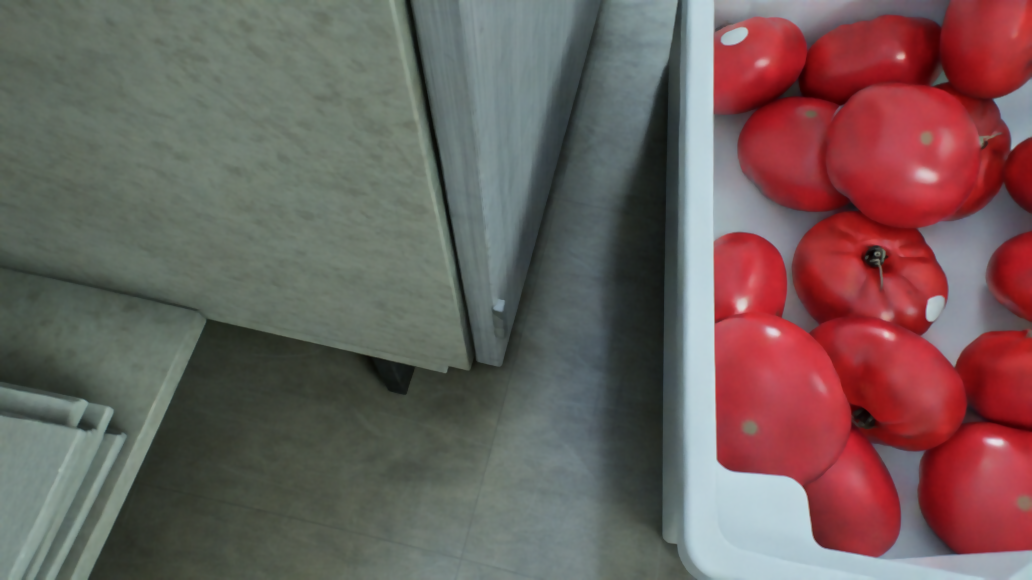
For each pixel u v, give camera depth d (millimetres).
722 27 764
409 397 670
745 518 384
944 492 587
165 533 632
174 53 312
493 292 457
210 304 573
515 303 567
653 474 648
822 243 653
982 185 679
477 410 667
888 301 631
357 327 545
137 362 576
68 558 529
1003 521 569
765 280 603
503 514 636
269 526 633
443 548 627
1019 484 570
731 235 625
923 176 604
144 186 424
